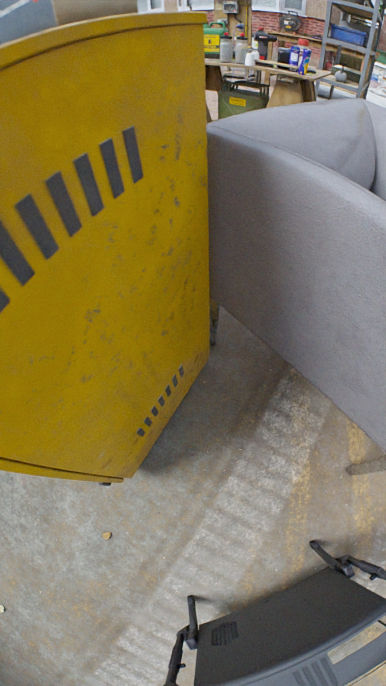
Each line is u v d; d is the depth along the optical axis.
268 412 0.894
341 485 0.779
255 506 0.772
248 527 0.745
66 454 0.383
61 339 0.275
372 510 0.733
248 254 0.480
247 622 0.474
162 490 0.802
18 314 0.209
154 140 0.238
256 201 0.379
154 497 0.793
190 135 0.279
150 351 0.495
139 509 0.777
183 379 0.772
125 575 0.686
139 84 0.174
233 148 0.340
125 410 0.514
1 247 0.163
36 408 0.282
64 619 0.602
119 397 0.466
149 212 0.301
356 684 0.434
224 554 0.713
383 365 0.389
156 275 0.389
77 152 0.175
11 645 0.521
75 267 0.246
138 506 0.781
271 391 0.924
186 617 0.624
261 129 0.378
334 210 0.295
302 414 0.886
